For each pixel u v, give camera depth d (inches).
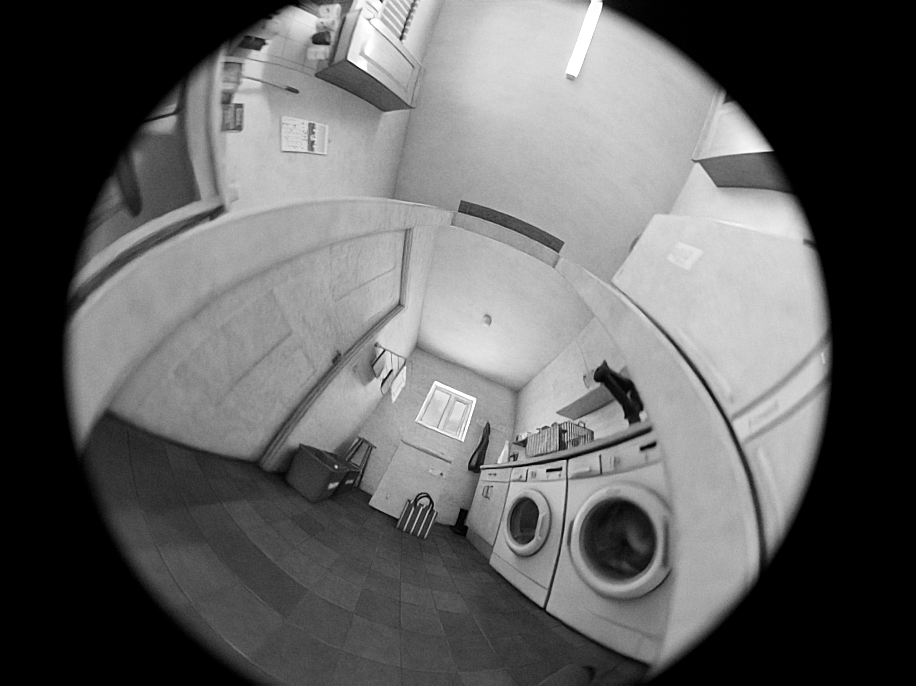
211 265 3.39
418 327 107.58
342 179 28.85
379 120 19.62
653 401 6.79
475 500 53.81
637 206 22.29
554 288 62.00
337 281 32.09
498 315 83.65
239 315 13.17
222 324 10.68
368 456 66.27
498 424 99.66
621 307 12.94
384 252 43.09
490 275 70.16
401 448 58.82
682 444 3.32
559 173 29.36
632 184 18.11
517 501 31.97
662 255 12.85
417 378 108.78
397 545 23.70
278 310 20.31
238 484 9.78
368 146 25.83
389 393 96.60
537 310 72.92
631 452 14.02
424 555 22.83
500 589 12.55
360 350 51.13
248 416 17.71
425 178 45.42
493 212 37.31
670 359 6.08
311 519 16.91
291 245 8.91
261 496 12.24
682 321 9.88
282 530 9.46
